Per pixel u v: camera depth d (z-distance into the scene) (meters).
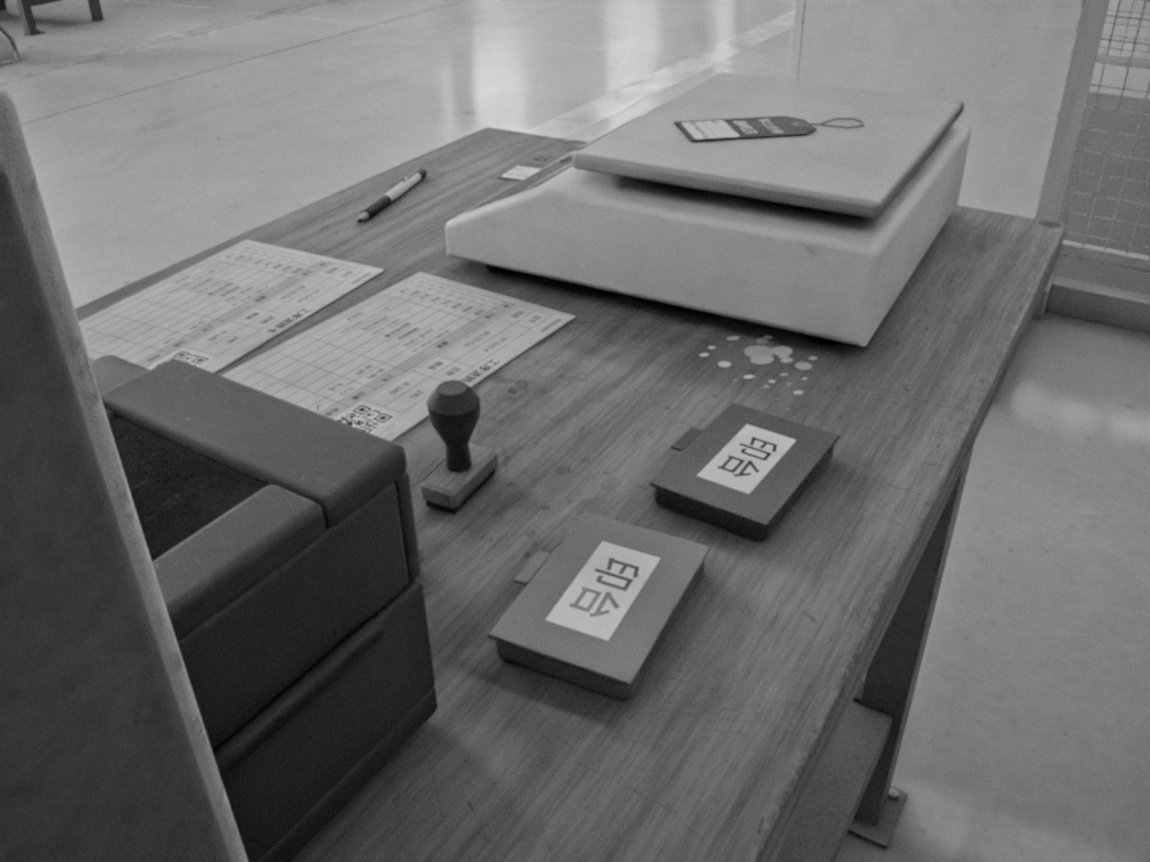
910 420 0.600
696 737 0.402
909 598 1.036
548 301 0.746
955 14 1.737
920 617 1.040
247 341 0.696
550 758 0.394
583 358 0.671
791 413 0.609
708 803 0.375
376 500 0.335
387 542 0.346
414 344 0.688
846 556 0.495
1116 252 2.364
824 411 0.610
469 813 0.373
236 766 0.302
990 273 0.781
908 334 0.695
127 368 0.408
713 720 0.409
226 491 0.411
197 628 0.282
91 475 0.089
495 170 1.006
